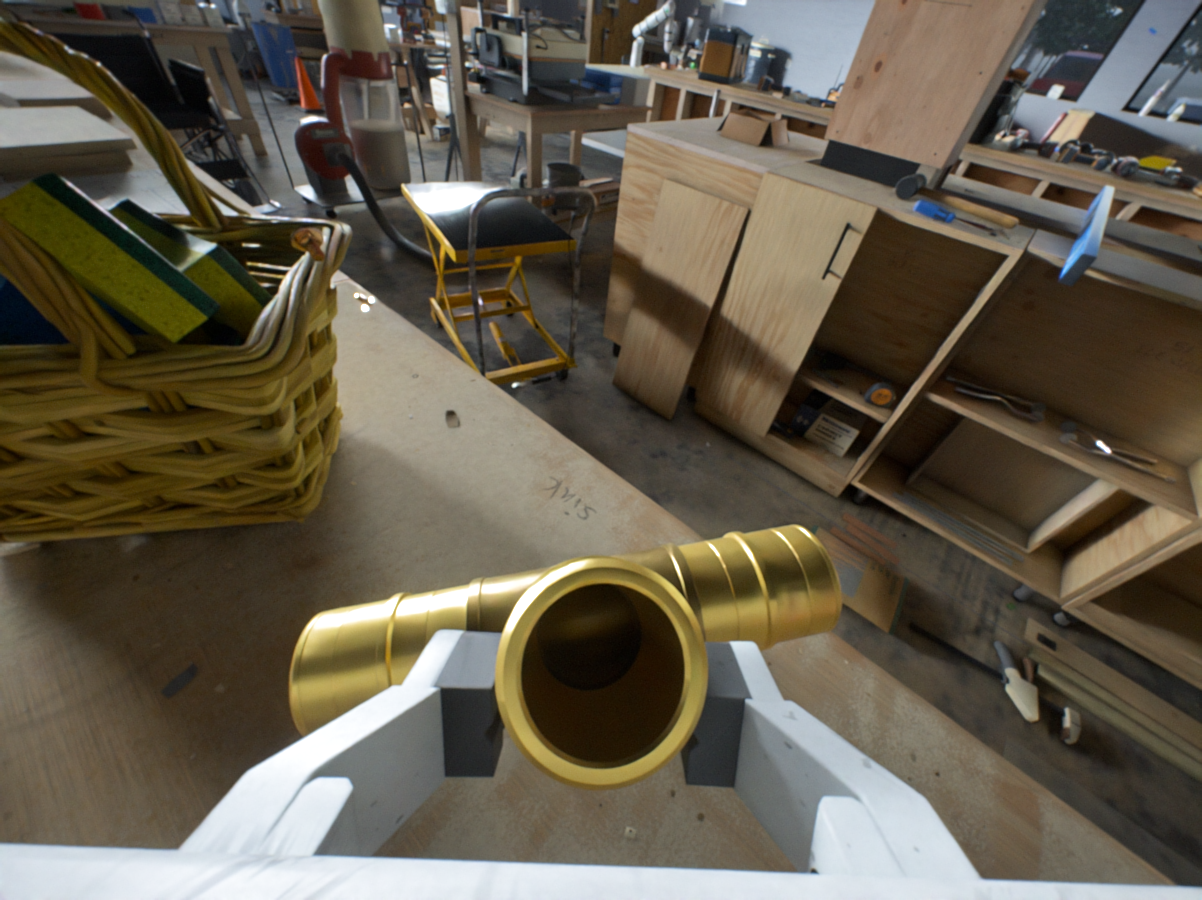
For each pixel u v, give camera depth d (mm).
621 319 2098
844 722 303
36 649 276
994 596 1540
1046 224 1381
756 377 1710
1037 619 1496
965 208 1245
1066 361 1336
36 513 305
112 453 263
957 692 1291
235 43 5895
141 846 223
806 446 1790
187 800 237
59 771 239
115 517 311
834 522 1690
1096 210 1251
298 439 320
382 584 331
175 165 291
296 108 5051
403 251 2861
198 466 283
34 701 258
